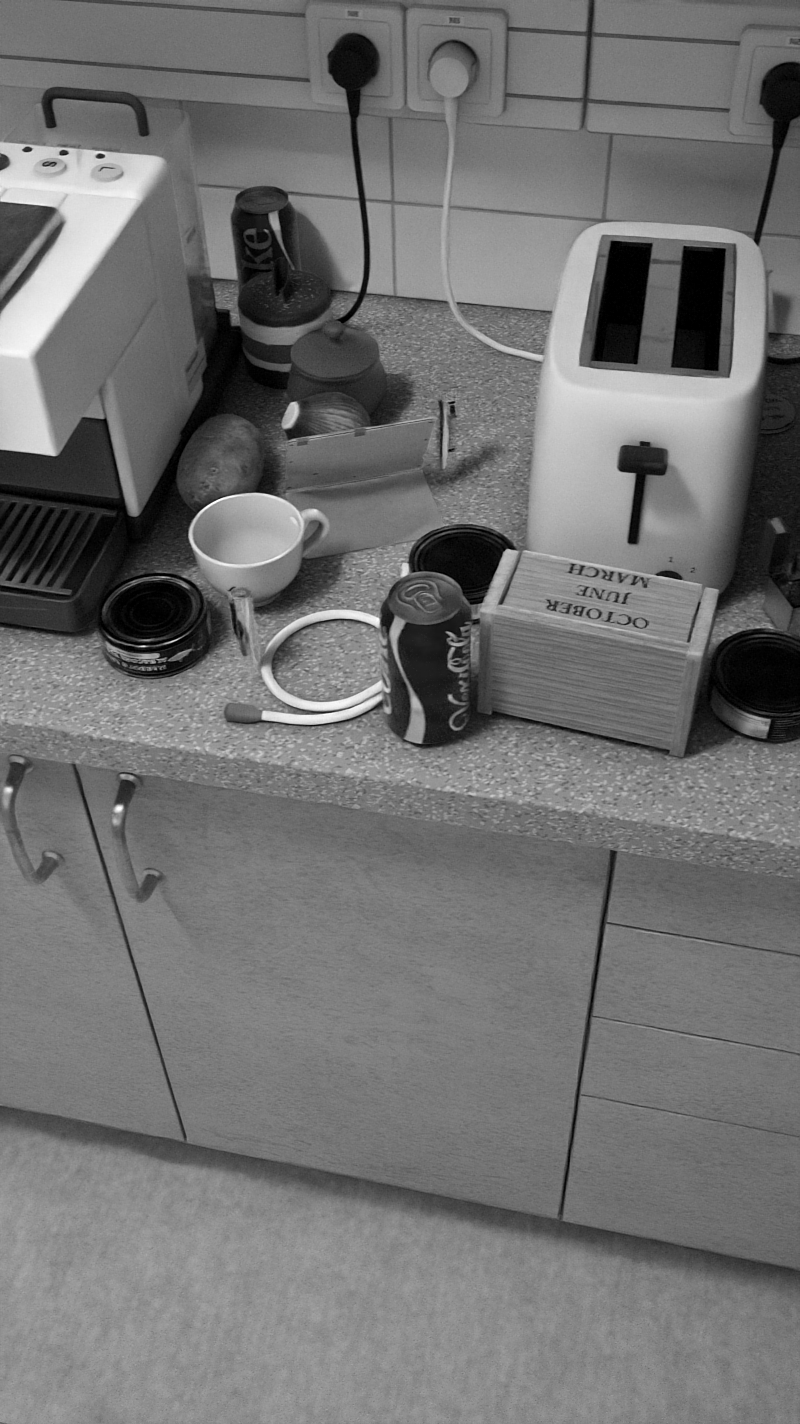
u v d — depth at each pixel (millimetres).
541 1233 1672
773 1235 1443
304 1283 1638
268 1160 1741
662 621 930
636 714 960
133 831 1161
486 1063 1315
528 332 1352
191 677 1045
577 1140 1387
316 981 1274
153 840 1164
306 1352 1586
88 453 1084
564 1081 1307
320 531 1101
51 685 1043
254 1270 1650
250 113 1294
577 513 1021
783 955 1088
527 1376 1564
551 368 983
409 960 1213
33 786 1145
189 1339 1599
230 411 1275
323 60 1175
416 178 1304
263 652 1062
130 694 1035
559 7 1115
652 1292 1622
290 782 999
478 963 1192
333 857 1125
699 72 1127
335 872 1140
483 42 1135
